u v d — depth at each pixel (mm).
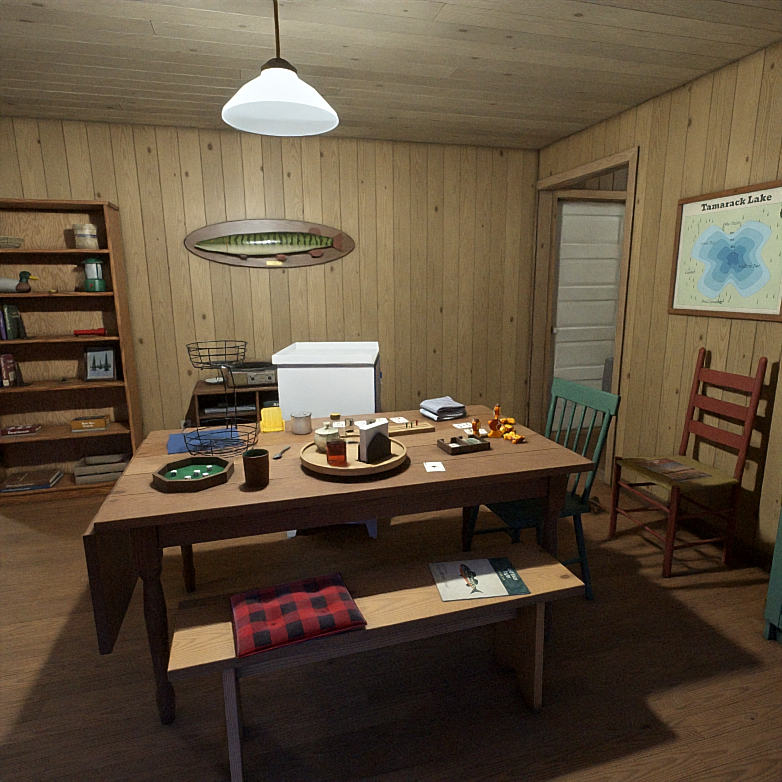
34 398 3457
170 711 1643
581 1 1918
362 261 3900
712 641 2003
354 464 1725
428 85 2722
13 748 1574
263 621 1390
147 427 3717
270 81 1607
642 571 2486
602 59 2423
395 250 3951
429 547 2732
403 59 2399
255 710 1704
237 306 3721
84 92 2767
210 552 2706
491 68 2512
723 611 2182
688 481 2428
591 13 2002
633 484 2782
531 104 3036
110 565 1538
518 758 1523
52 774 1489
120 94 2802
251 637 1328
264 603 1474
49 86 2678
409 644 2005
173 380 3702
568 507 2157
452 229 4040
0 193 3212
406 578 1656
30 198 3259
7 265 3269
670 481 2431
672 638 2022
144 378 3647
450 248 4066
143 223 3456
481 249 4137
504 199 4107
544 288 4319
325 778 1468
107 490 3459
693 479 2450
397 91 2804
